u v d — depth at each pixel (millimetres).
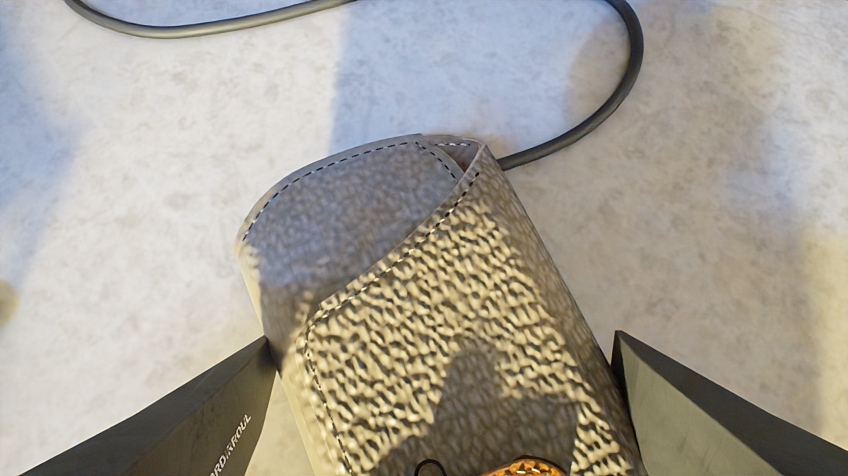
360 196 130
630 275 149
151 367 139
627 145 162
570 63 172
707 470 87
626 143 162
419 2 180
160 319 143
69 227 152
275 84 168
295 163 159
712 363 141
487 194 125
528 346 113
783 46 175
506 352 113
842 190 158
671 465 97
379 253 122
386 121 164
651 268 149
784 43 175
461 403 110
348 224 126
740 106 167
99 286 146
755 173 159
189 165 159
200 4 179
